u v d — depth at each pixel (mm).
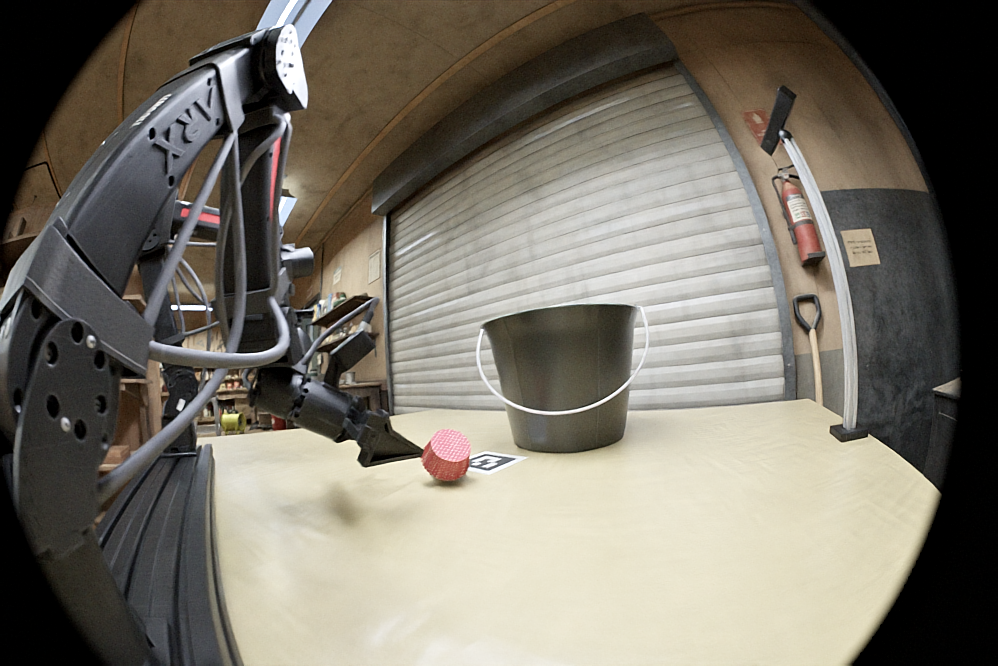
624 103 1086
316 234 3646
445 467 378
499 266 1654
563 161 1363
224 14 421
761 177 722
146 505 136
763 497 178
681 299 1016
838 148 351
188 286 349
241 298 154
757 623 60
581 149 1279
